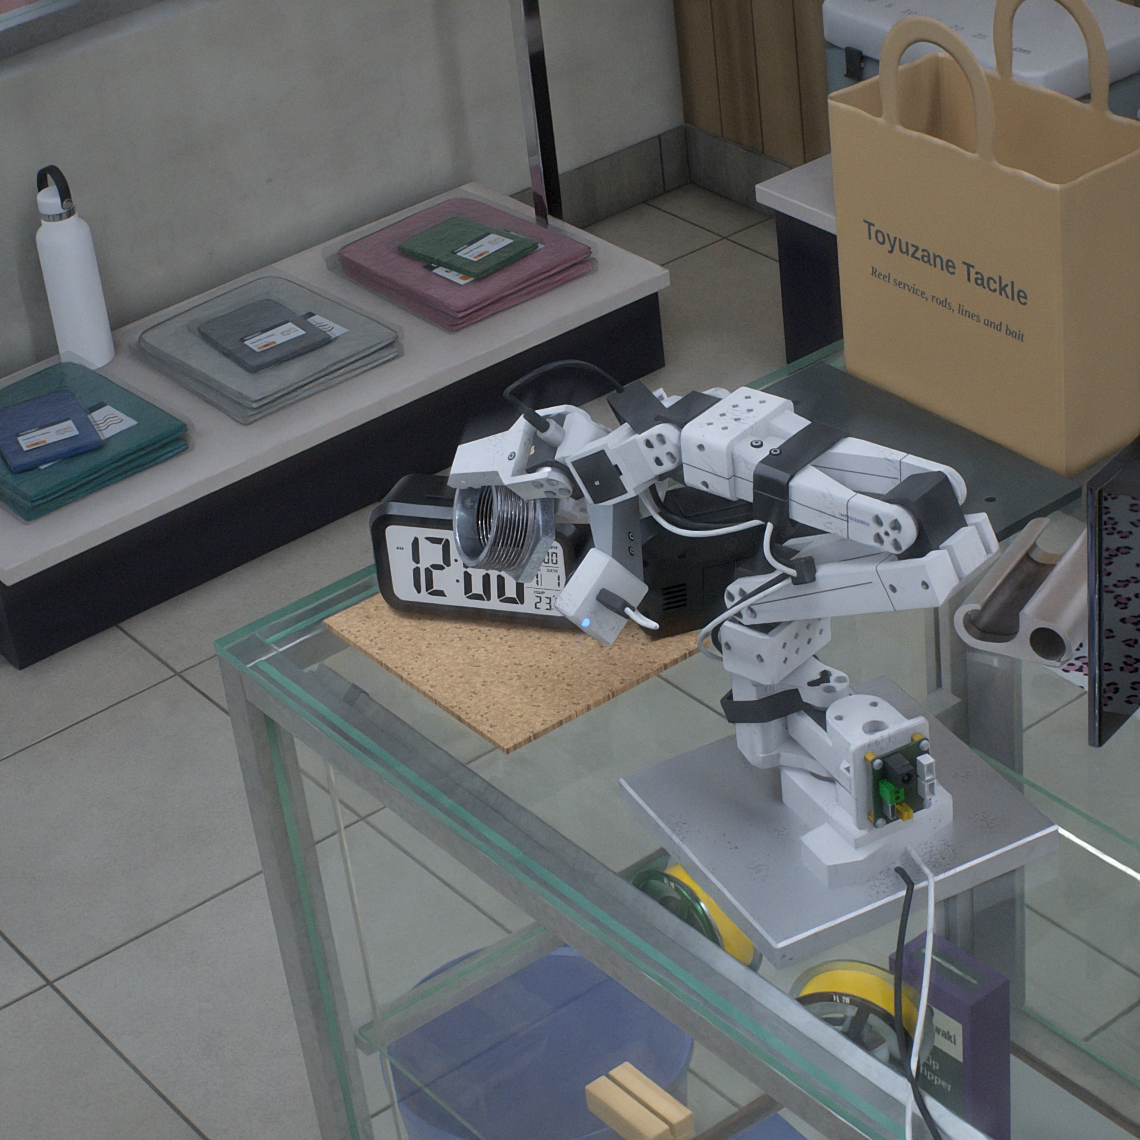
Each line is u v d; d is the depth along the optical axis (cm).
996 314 171.4
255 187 385.6
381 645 163.7
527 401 371.4
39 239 358.1
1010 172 164.9
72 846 305.0
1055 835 140.9
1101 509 140.6
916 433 177.4
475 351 359.7
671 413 137.2
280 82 381.5
